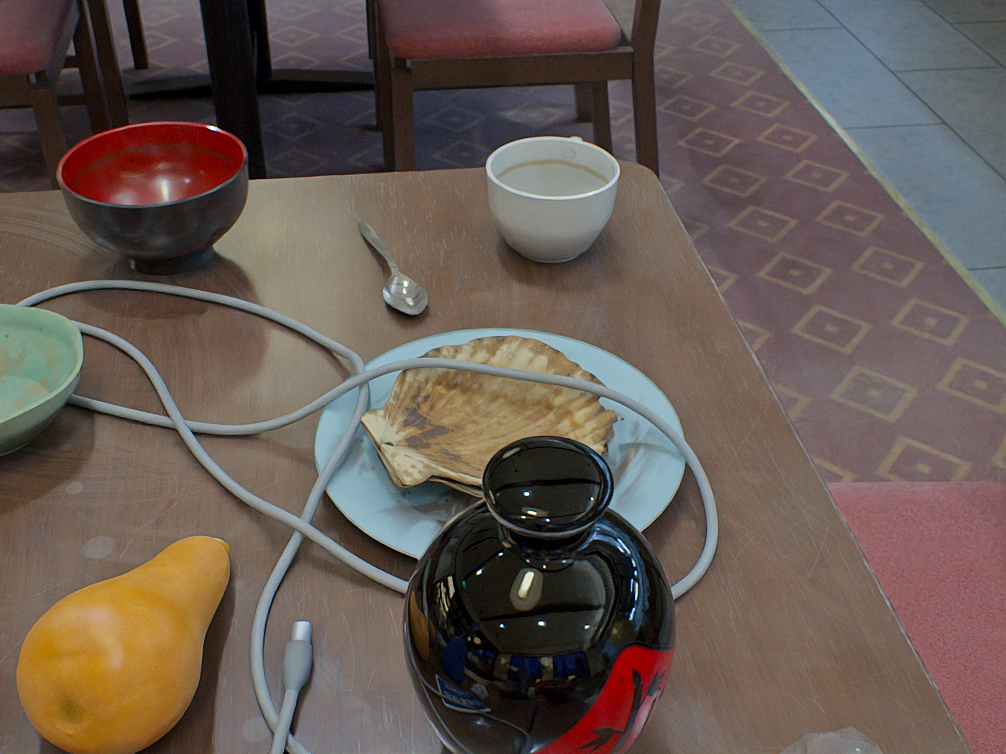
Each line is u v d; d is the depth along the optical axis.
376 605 0.522
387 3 1.935
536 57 1.862
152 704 0.426
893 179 2.411
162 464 0.595
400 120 1.887
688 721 0.476
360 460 0.580
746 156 2.482
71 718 0.427
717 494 0.585
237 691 0.483
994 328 1.980
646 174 0.860
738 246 2.181
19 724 0.468
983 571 0.914
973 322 1.993
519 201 0.715
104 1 2.291
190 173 0.777
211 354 0.671
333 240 0.776
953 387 1.845
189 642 0.445
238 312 0.706
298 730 0.469
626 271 0.752
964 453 1.717
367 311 0.709
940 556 0.927
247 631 0.509
